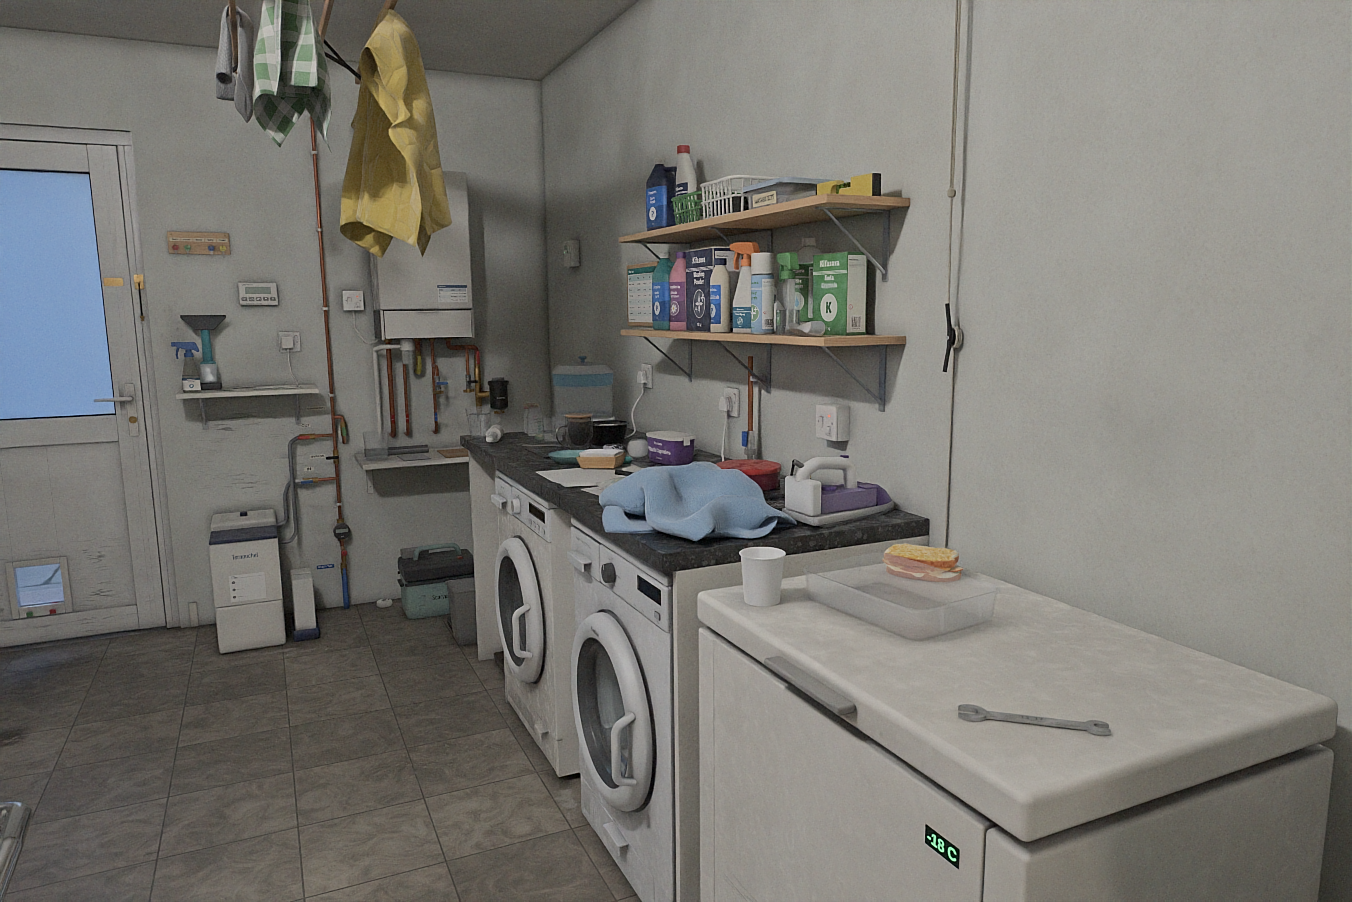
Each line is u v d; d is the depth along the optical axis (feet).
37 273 11.856
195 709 10.331
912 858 3.741
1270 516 4.318
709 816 5.546
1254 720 3.678
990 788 3.272
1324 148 3.981
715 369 9.450
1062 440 5.410
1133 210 4.860
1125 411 5.000
